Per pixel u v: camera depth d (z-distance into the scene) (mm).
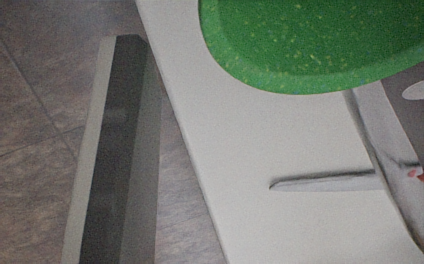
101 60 145
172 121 1774
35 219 1989
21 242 2075
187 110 375
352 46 200
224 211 483
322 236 564
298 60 196
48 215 1990
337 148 452
